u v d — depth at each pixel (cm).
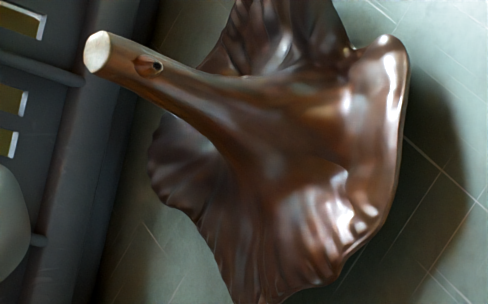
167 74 25.5
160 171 30.4
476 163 24.0
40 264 31.2
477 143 24.1
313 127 26.1
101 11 32.1
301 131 26.1
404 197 25.2
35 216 31.8
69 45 32.3
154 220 31.9
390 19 26.9
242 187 27.1
